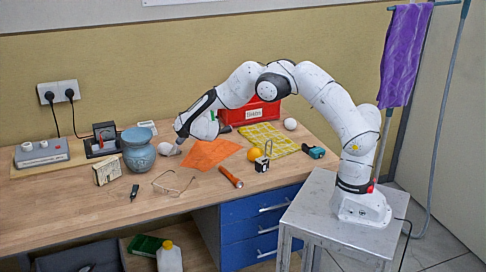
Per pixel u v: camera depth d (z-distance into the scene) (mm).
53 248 2325
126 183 1723
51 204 1600
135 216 1564
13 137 1959
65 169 1801
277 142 2016
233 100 1501
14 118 1922
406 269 2490
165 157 1896
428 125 2807
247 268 2246
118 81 2035
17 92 1875
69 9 1804
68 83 1900
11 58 1802
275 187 1840
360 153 1319
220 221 1808
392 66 1970
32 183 1712
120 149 1903
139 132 1797
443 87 2633
